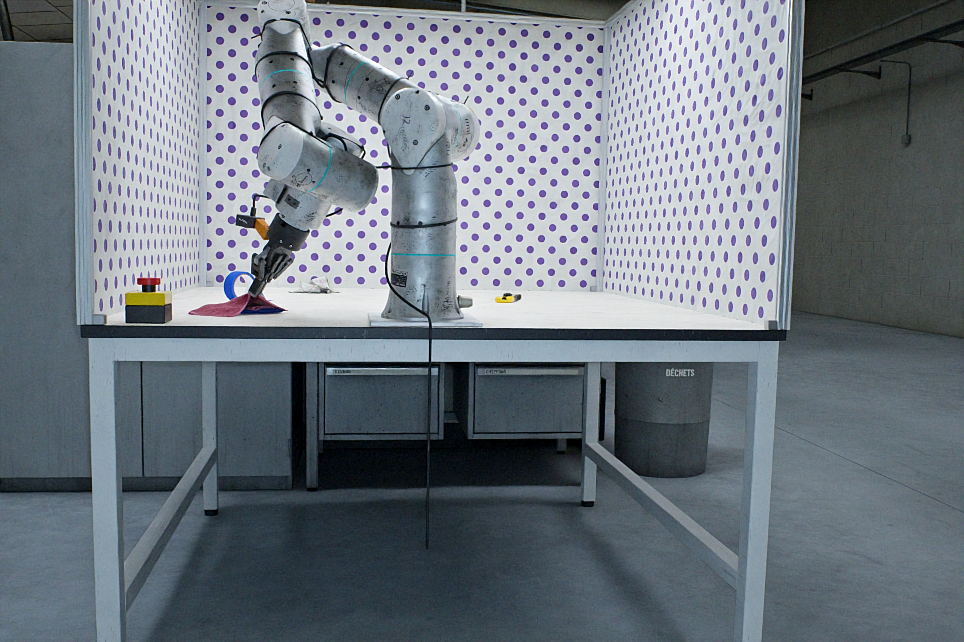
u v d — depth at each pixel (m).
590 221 2.912
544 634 1.973
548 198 2.883
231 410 3.003
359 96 1.738
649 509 2.302
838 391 5.472
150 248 2.028
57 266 2.883
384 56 2.761
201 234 2.708
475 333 1.599
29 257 2.869
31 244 2.866
